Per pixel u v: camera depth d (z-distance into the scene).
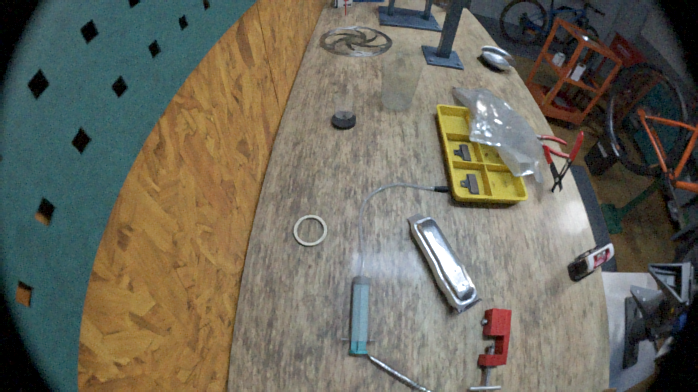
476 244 0.343
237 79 0.274
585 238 0.340
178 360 0.161
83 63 0.067
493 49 0.618
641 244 1.189
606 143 1.338
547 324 0.272
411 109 0.488
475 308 0.295
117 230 0.118
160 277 0.158
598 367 0.215
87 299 0.085
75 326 0.062
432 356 0.265
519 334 0.270
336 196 0.383
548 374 0.231
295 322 0.288
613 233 1.255
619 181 1.521
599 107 1.844
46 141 0.055
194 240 0.211
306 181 0.396
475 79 0.562
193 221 0.210
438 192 0.388
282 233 0.350
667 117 1.169
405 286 0.314
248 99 0.314
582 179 1.510
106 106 0.089
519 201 0.366
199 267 0.217
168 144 0.168
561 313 0.277
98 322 0.089
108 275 0.106
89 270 0.080
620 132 1.904
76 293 0.069
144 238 0.144
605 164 1.382
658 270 0.177
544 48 1.500
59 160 0.064
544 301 0.291
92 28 0.073
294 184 0.393
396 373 0.247
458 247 0.341
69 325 0.059
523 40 2.605
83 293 0.073
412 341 0.276
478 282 0.313
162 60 0.126
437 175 0.405
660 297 0.184
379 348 0.272
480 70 0.588
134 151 0.116
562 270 0.314
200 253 0.221
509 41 2.693
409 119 0.472
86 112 0.077
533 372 0.237
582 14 1.937
